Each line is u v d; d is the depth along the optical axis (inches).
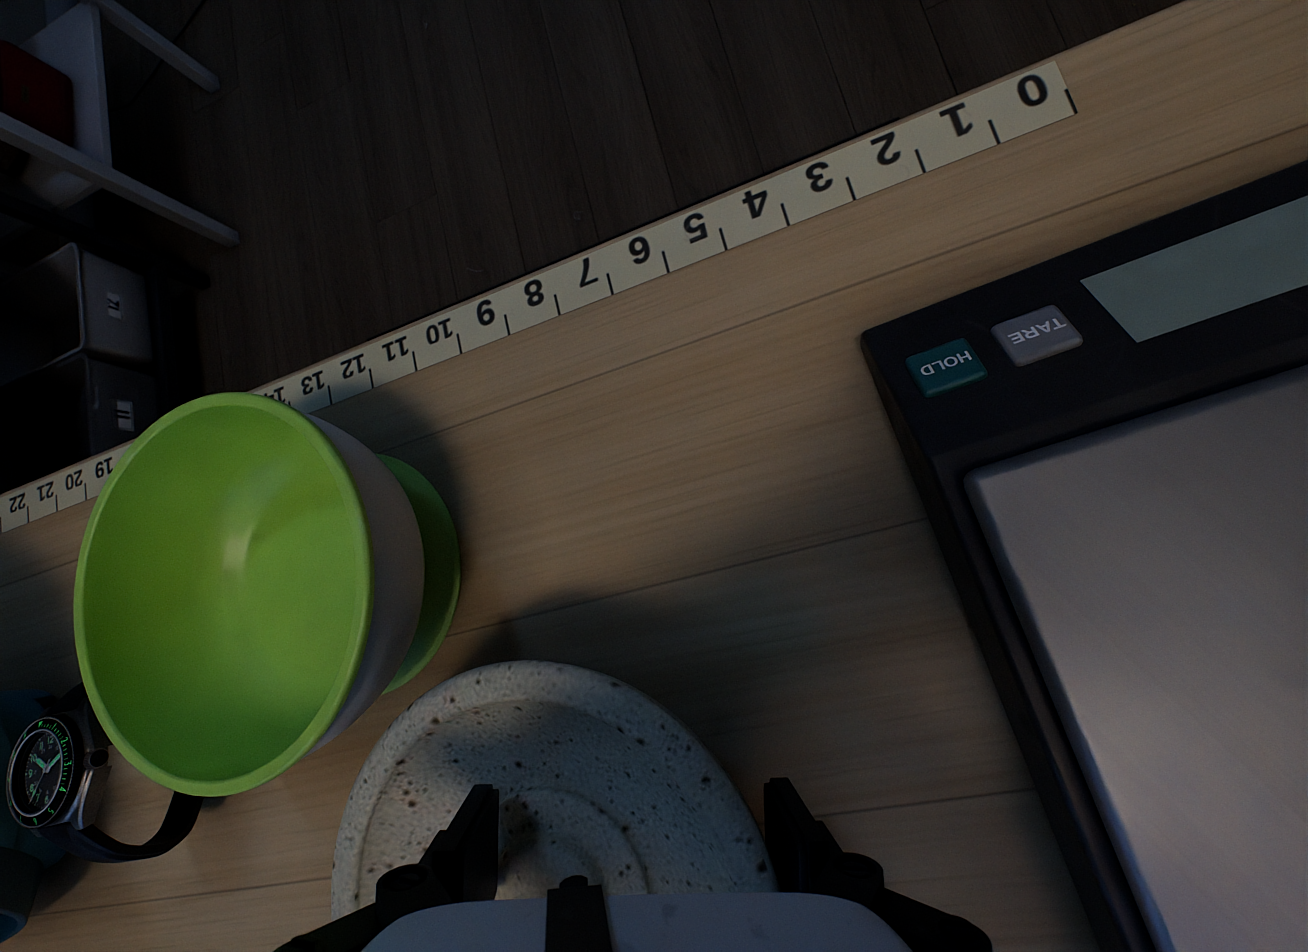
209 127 65.13
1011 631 6.20
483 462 10.15
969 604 7.13
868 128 43.45
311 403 11.42
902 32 43.46
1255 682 5.23
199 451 9.47
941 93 42.17
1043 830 7.23
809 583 8.35
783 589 8.44
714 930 3.92
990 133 8.26
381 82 58.27
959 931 4.58
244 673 9.90
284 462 10.15
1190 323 6.21
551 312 10.05
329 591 9.90
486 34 54.98
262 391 11.84
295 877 10.38
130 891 11.48
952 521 6.51
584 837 6.86
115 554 9.21
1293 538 5.26
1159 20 7.80
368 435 10.95
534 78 52.82
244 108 63.77
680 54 48.70
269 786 10.76
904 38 43.37
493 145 53.39
